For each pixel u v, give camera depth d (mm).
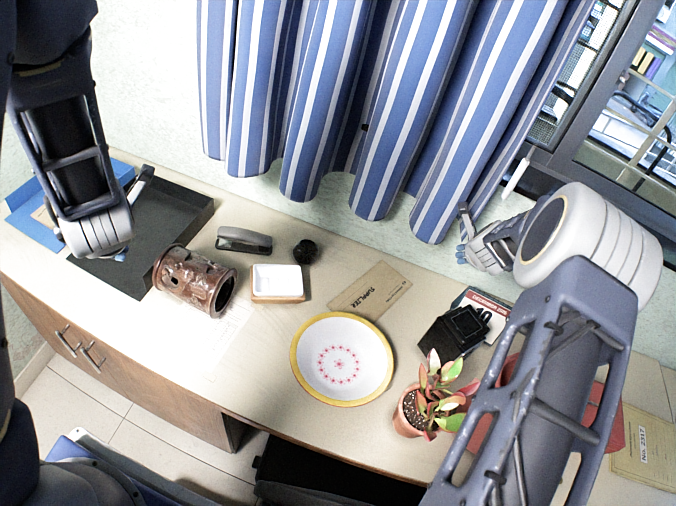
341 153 830
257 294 781
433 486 202
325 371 737
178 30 756
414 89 561
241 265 883
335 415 680
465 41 611
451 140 620
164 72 846
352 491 816
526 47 462
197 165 1031
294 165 699
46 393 1117
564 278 215
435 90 569
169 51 801
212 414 794
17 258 711
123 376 896
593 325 203
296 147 675
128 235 340
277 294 793
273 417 649
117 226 322
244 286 843
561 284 213
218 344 725
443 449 670
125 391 1053
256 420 636
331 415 678
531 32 445
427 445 671
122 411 1181
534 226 286
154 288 774
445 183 659
